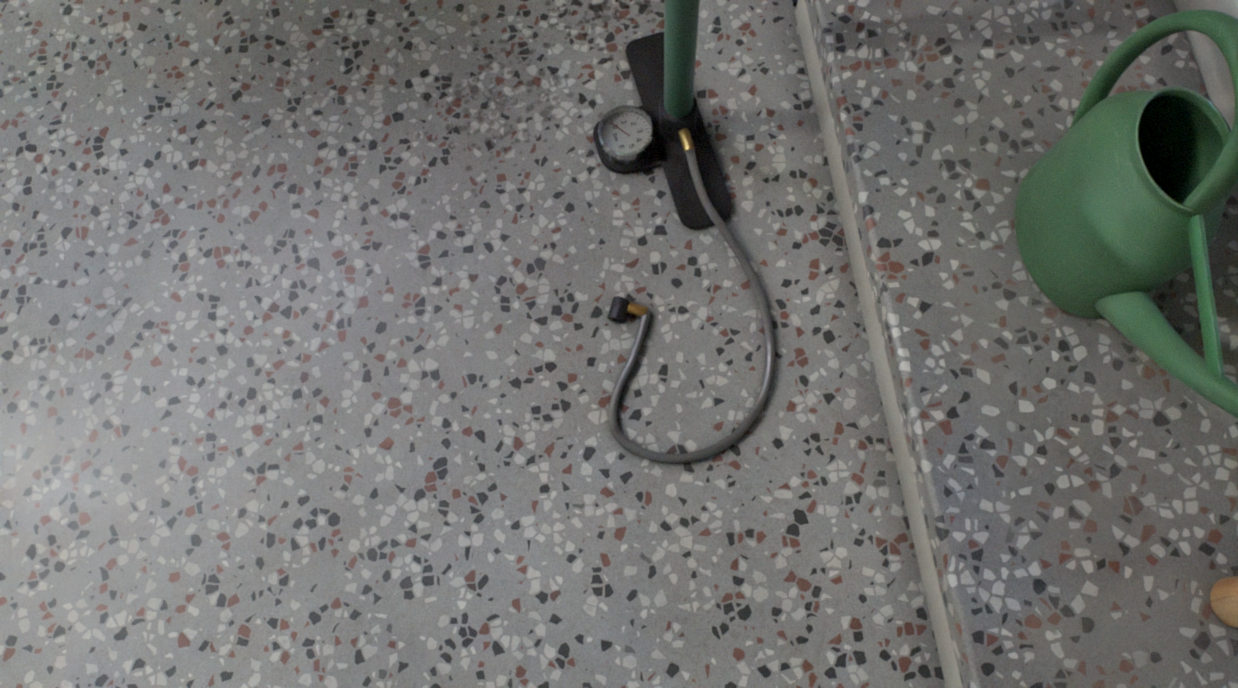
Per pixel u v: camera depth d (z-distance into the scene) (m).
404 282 0.850
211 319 0.851
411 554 0.778
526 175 0.874
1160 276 0.567
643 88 0.884
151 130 0.913
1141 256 0.557
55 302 0.866
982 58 0.723
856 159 0.706
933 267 0.677
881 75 0.725
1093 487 0.625
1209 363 0.521
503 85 0.903
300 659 0.759
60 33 0.953
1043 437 0.636
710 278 0.832
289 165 0.892
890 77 0.724
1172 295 0.660
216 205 0.885
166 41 0.942
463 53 0.916
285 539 0.788
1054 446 0.634
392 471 0.800
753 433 0.790
